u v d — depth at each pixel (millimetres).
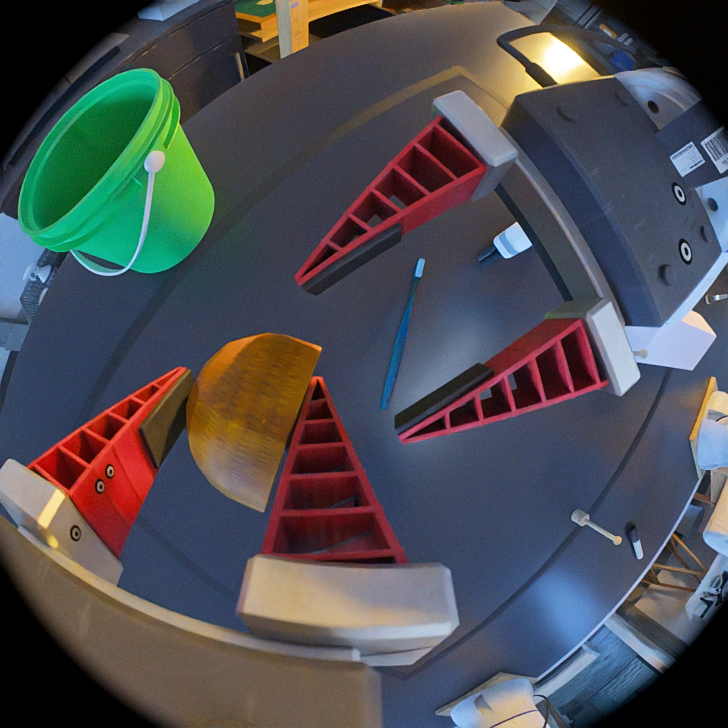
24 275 649
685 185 55
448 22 363
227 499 338
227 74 492
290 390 77
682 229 58
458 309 369
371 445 359
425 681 382
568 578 410
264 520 344
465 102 69
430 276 364
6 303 649
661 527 452
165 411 79
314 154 342
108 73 225
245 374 76
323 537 54
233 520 339
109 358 313
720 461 378
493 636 394
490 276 374
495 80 375
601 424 404
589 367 81
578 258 80
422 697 384
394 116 354
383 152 354
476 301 372
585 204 67
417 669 378
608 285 78
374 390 358
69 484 51
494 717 300
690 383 448
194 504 332
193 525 332
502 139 70
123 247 218
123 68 247
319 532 53
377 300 356
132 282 316
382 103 351
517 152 70
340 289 351
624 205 59
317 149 343
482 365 93
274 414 74
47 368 294
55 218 169
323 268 84
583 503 405
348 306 352
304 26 427
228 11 290
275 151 336
